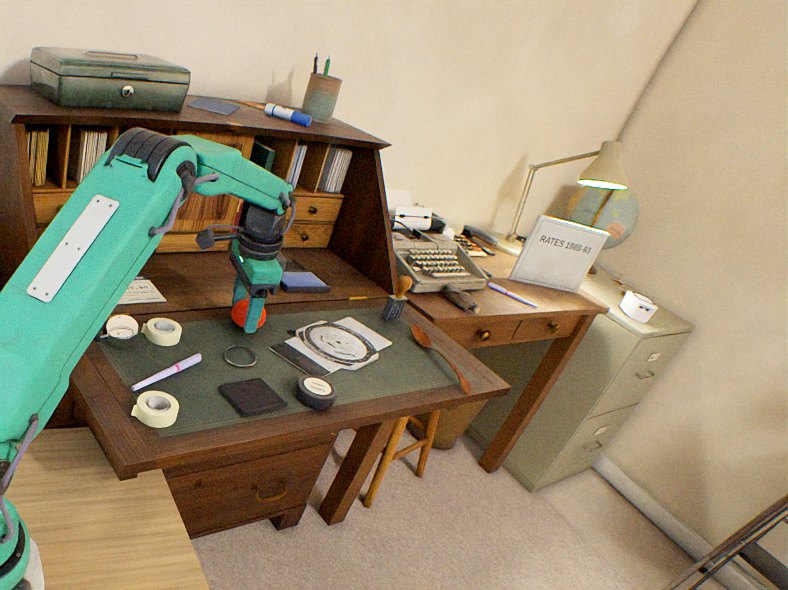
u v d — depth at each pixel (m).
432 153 1.619
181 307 1.064
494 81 1.517
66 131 0.989
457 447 2.205
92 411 0.812
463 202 1.812
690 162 1.720
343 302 1.196
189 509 1.478
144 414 0.800
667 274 1.866
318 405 0.890
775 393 1.640
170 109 1.028
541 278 1.620
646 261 1.922
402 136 1.535
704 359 1.811
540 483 2.041
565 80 1.616
